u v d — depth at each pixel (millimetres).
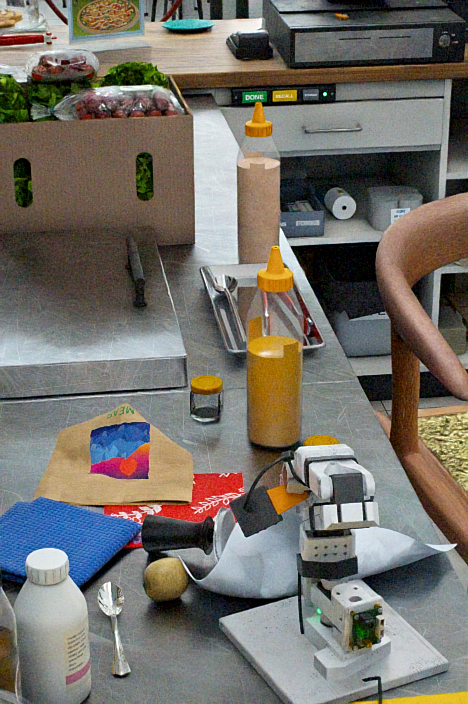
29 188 2610
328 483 1412
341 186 4302
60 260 2468
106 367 2111
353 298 4019
